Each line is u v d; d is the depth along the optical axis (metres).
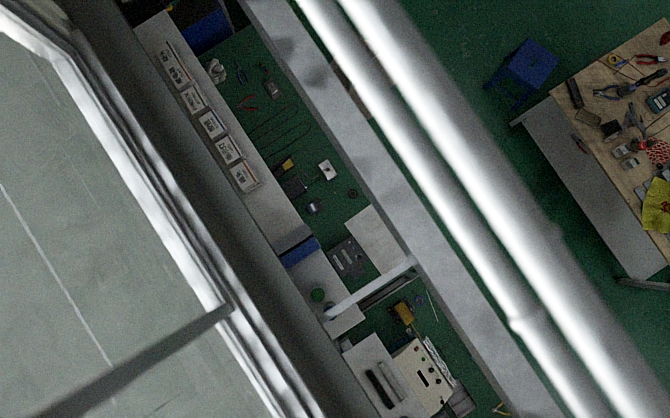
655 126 3.091
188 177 1.591
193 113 2.320
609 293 3.839
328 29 0.780
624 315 3.828
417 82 0.569
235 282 1.367
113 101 1.401
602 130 3.091
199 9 2.966
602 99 3.103
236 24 3.988
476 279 3.850
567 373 0.740
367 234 3.055
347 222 3.061
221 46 3.135
